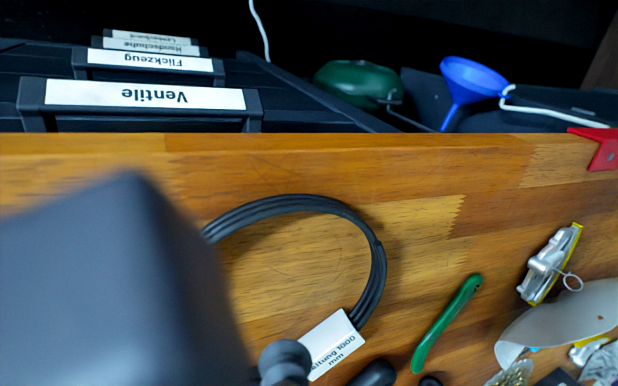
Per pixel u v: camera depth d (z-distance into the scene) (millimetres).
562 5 1280
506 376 477
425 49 1139
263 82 529
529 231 315
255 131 262
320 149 182
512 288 360
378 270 227
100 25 771
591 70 1537
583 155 289
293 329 246
